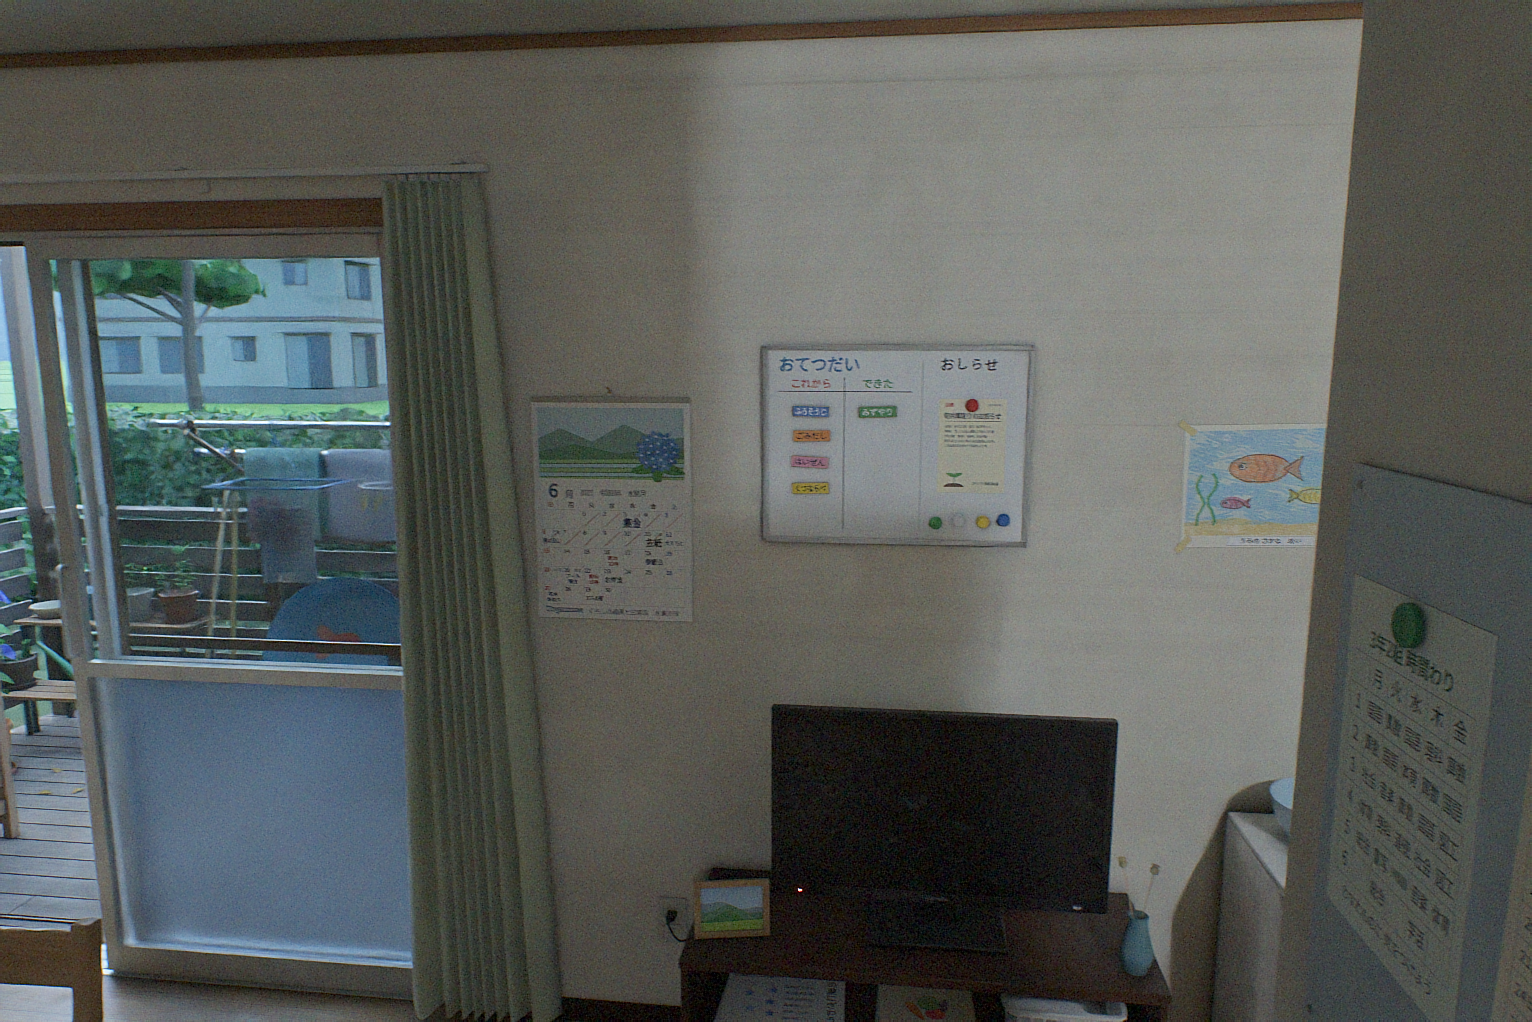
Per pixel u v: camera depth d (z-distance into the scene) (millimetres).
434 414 2442
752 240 2426
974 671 2530
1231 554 2408
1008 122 2314
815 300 2431
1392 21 786
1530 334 607
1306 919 912
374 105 2485
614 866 2738
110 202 2608
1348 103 2223
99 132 2581
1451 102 699
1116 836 2554
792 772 2379
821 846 2400
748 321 2458
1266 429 2352
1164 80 2260
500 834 2648
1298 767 937
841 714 2342
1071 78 2283
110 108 2568
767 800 2653
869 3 2186
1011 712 2536
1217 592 2427
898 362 2422
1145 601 2451
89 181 2517
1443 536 686
